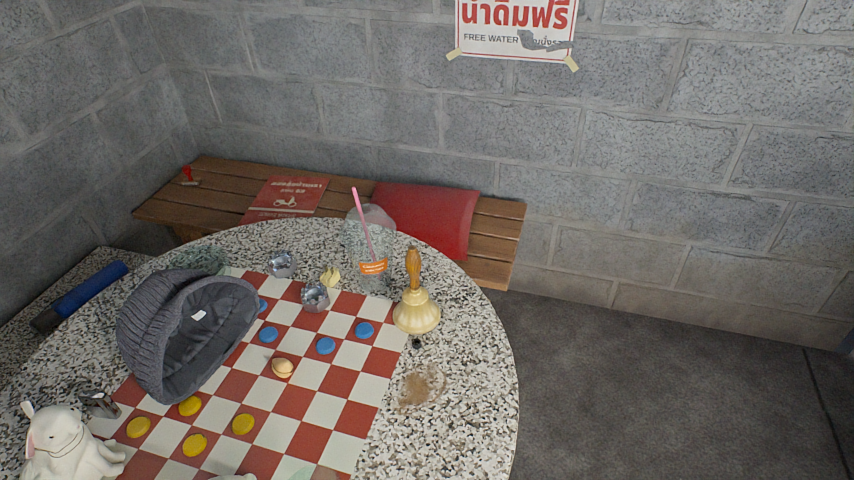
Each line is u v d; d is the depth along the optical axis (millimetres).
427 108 1473
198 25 1525
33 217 1326
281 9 1412
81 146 1420
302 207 1556
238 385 759
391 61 1409
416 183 1665
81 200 1450
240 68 1580
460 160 1554
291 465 662
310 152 1716
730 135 1261
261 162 1817
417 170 1628
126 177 1583
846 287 1435
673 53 1180
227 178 1708
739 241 1443
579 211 1543
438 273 928
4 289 1286
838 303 1476
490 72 1345
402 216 1419
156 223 1734
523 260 1739
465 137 1497
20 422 727
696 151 1313
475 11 1254
